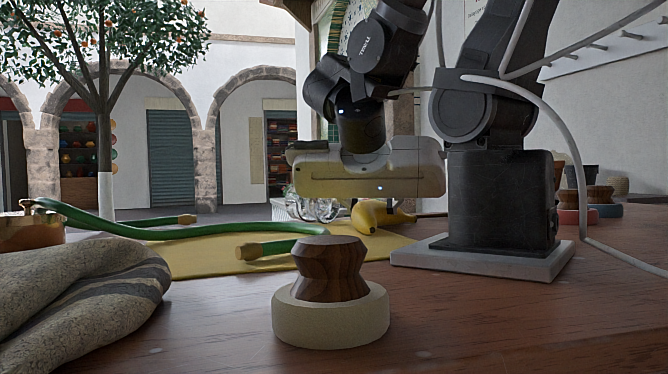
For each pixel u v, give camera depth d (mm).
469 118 372
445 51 2583
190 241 555
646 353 234
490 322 249
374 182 580
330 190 602
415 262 381
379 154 567
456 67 378
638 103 1473
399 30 453
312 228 575
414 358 205
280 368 198
